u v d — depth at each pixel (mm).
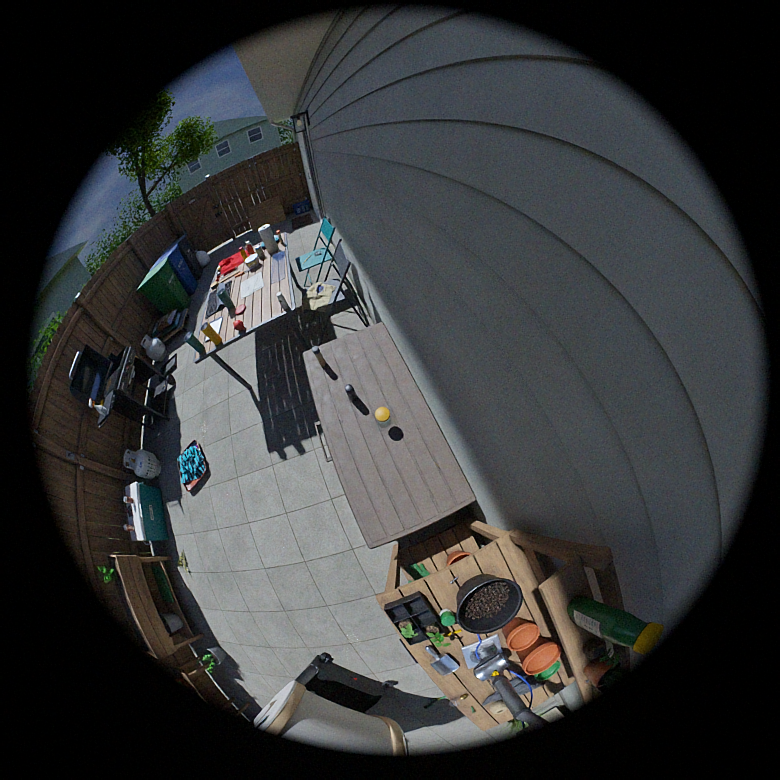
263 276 1515
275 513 1334
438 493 923
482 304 512
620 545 218
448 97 196
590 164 118
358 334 1349
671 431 140
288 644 743
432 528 1307
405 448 1027
